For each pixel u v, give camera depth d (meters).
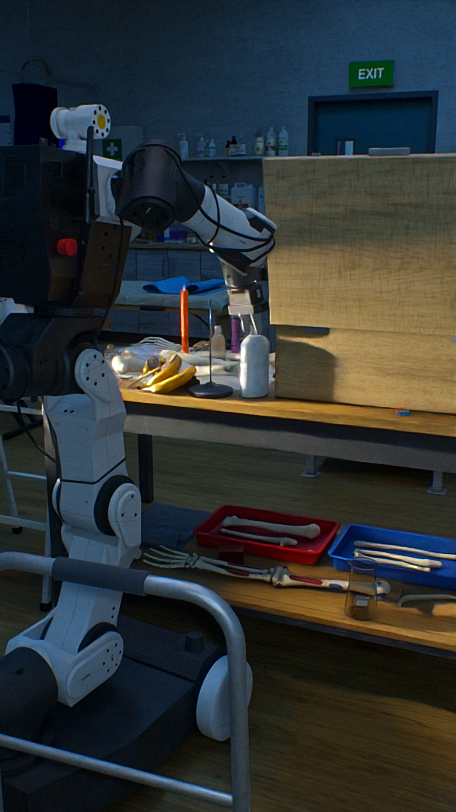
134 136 7.164
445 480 3.802
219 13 6.784
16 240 1.539
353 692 2.189
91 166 1.520
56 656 1.759
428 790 1.829
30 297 1.574
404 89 6.354
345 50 6.458
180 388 2.206
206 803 1.792
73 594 1.872
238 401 2.067
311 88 6.633
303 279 1.931
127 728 1.781
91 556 1.869
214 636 2.467
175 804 1.789
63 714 1.829
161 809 1.774
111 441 1.822
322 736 2.012
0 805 1.286
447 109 6.266
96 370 1.691
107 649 1.833
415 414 1.943
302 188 1.842
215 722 1.923
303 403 2.046
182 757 1.938
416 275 1.821
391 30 6.290
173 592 1.059
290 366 2.064
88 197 1.527
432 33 6.181
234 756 1.090
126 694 1.902
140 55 7.145
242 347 2.070
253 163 6.974
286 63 6.664
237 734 1.079
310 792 1.824
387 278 1.850
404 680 2.242
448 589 2.287
